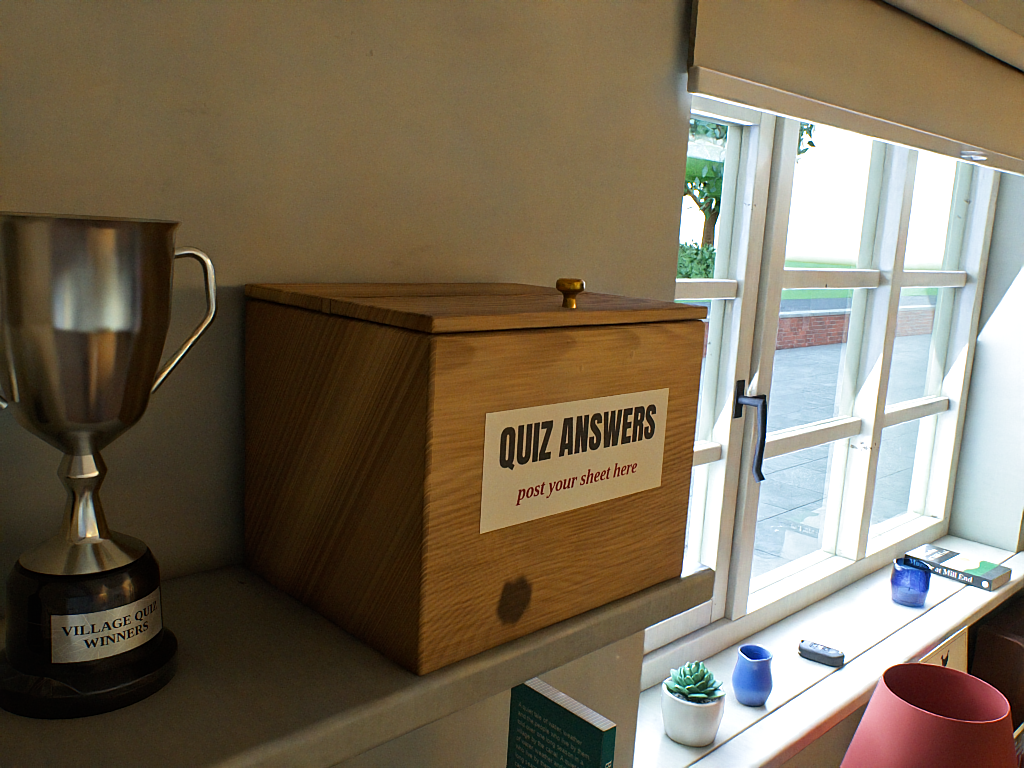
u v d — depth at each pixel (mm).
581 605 586
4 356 413
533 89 768
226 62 578
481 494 504
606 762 721
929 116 1292
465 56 712
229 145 588
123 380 430
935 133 1316
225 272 601
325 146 638
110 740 420
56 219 391
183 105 563
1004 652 1809
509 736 799
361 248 673
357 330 508
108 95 531
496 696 865
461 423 485
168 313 449
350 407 520
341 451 530
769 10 966
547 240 811
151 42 543
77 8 512
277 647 519
